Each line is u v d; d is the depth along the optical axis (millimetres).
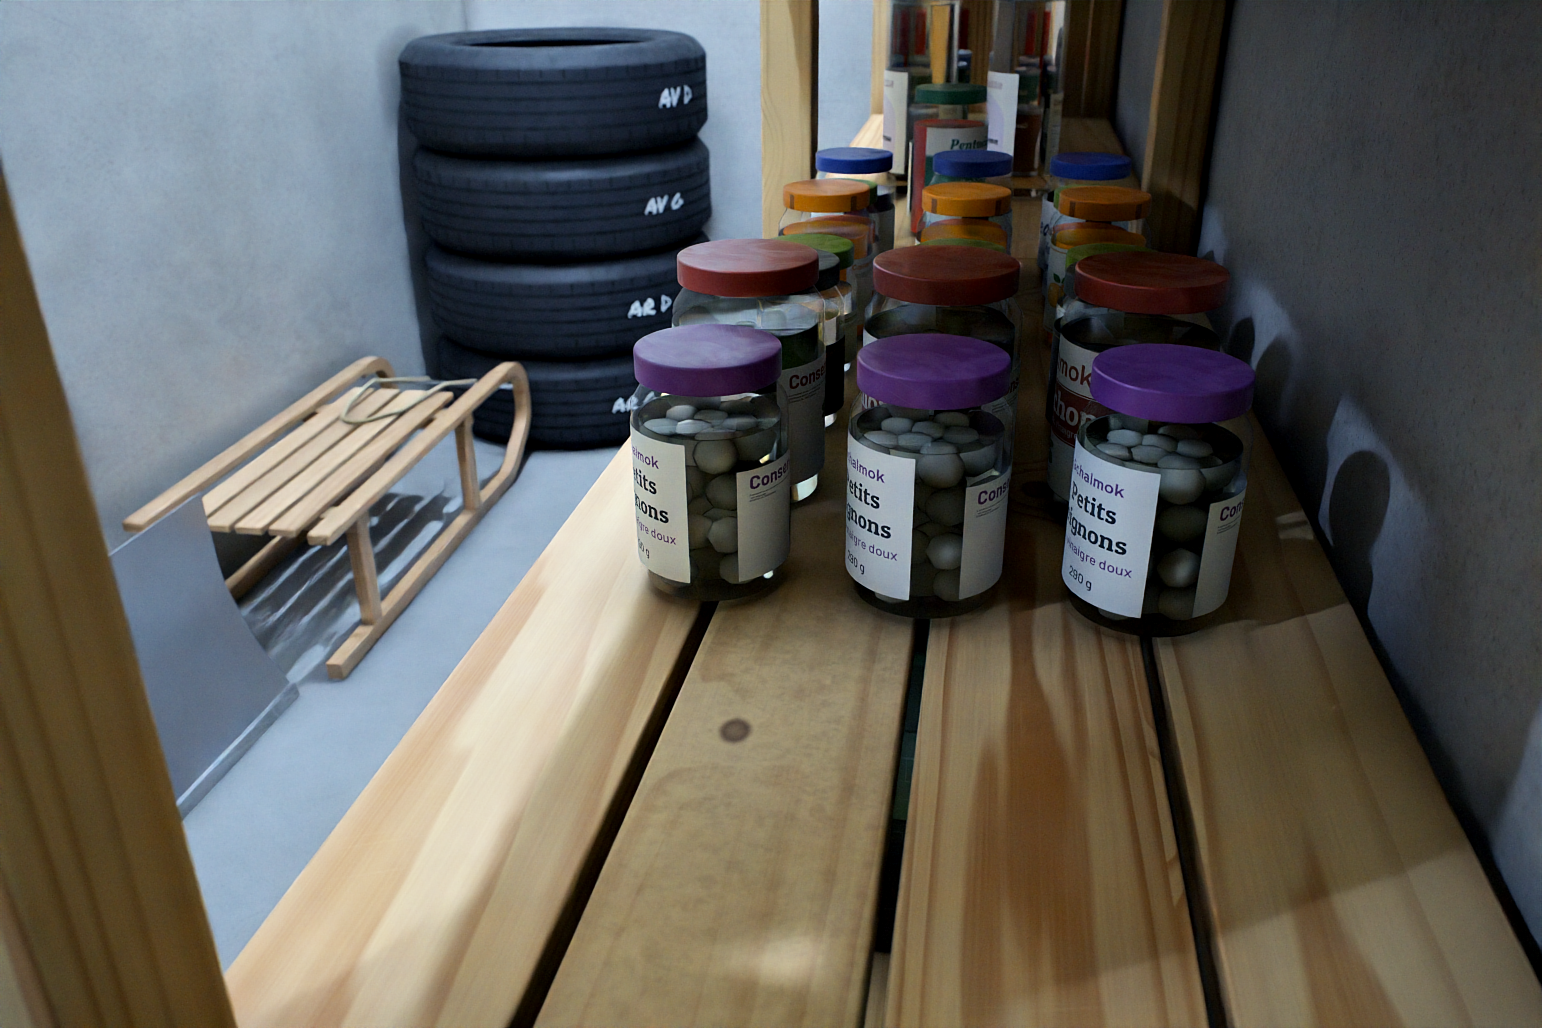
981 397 478
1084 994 339
